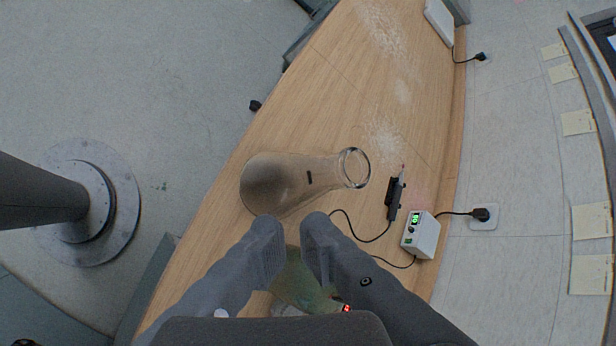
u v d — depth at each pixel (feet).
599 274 0.948
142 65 3.410
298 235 1.603
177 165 3.594
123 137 3.180
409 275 2.173
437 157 2.701
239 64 4.370
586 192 1.312
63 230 2.232
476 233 2.045
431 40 3.195
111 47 3.122
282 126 1.647
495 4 3.460
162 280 1.128
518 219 1.766
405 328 0.215
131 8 3.310
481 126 2.628
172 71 3.683
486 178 2.253
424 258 2.132
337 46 2.050
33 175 1.111
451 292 1.917
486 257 1.839
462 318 1.694
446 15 3.558
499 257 1.741
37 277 2.144
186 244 1.228
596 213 1.161
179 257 1.196
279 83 1.683
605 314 0.768
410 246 2.013
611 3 1.295
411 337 0.202
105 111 3.048
